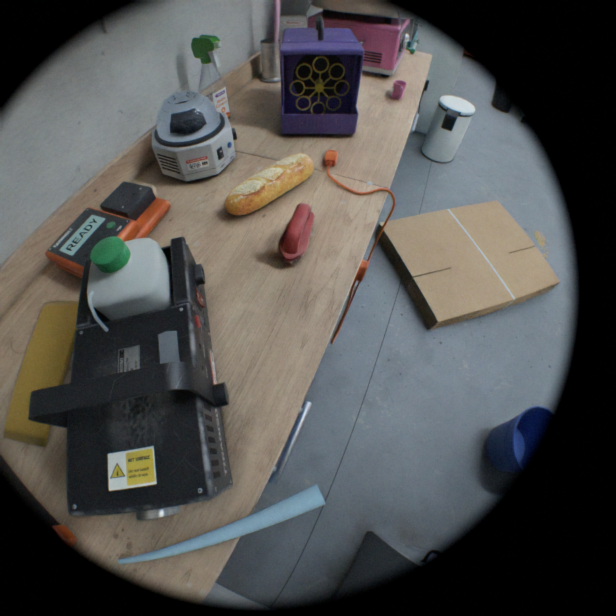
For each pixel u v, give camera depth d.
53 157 0.511
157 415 0.276
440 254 1.429
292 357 0.423
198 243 0.560
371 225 0.548
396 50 0.824
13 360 0.455
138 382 0.232
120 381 0.234
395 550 0.659
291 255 0.480
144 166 0.712
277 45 0.852
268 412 0.385
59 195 0.556
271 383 0.405
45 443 0.374
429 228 1.528
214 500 0.332
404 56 1.059
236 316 0.467
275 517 0.302
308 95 0.728
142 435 0.266
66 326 0.474
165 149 0.595
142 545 0.306
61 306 0.498
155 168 0.713
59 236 0.526
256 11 0.851
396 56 0.845
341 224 0.556
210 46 0.613
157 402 0.282
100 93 0.540
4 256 0.493
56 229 0.559
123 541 0.308
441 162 1.981
